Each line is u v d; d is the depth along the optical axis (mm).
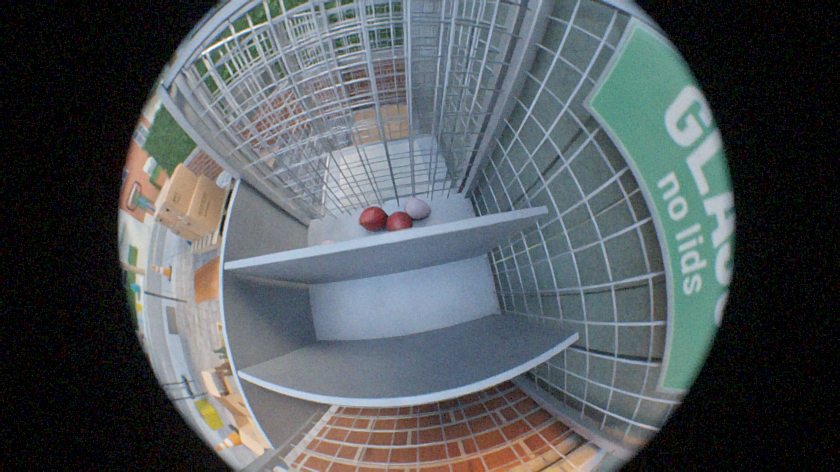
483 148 341
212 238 739
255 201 259
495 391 331
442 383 145
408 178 697
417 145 763
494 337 252
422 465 110
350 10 463
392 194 669
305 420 163
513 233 275
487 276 464
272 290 273
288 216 388
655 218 54
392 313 422
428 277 459
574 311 195
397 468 100
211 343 493
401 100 1283
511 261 388
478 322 381
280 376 133
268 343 203
